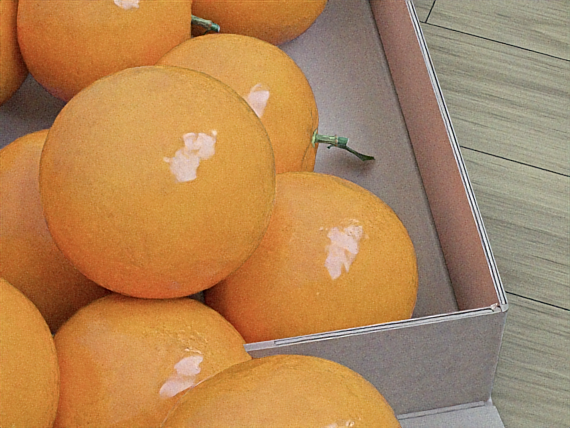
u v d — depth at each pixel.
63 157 0.469
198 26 0.639
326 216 0.514
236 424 0.410
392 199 0.622
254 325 0.515
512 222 0.617
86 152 0.463
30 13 0.588
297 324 0.509
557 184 0.630
